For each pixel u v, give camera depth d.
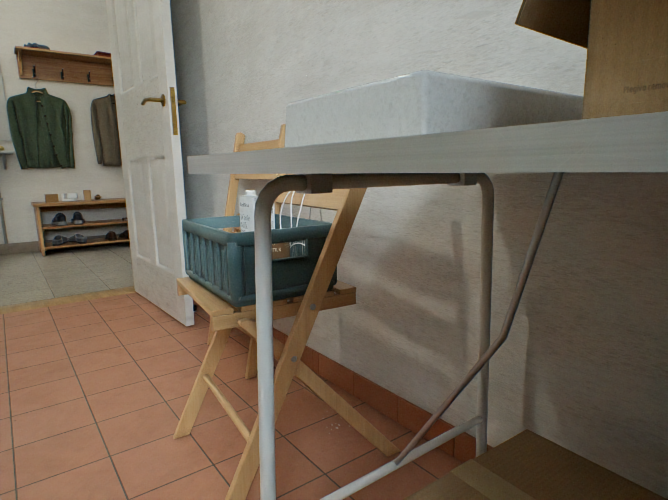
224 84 1.969
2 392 1.527
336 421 1.318
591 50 0.322
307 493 1.027
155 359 1.776
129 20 2.199
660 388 0.759
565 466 0.662
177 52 2.378
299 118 0.608
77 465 1.139
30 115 4.077
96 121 4.416
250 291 0.909
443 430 1.160
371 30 1.205
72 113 4.326
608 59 0.314
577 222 0.835
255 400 1.446
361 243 1.348
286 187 0.589
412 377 1.241
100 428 1.302
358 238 1.356
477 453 0.971
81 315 2.342
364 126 0.505
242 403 1.429
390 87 0.466
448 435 0.887
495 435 1.042
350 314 1.435
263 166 0.421
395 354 1.286
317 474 1.090
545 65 0.847
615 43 0.310
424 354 1.194
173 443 1.224
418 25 1.076
